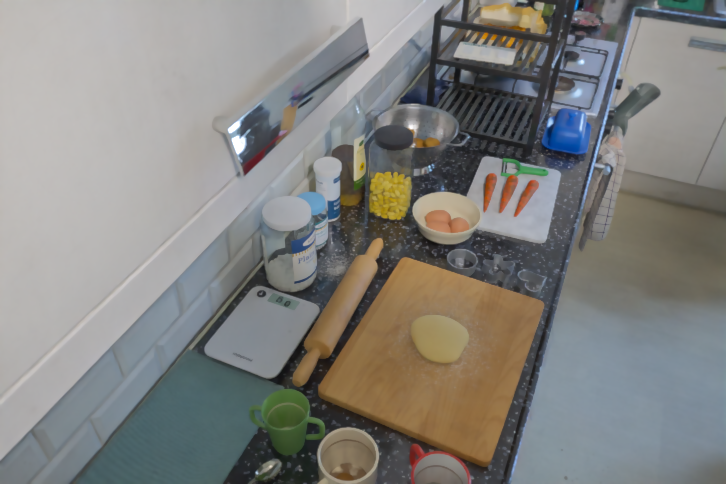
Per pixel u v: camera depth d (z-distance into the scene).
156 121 0.373
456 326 1.072
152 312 0.966
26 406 0.338
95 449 0.924
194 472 0.913
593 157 1.605
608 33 2.264
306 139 0.580
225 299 1.176
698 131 2.695
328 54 0.516
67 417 0.845
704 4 2.516
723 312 2.431
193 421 0.980
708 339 2.322
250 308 1.152
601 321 2.387
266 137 0.447
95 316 0.371
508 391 1.013
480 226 1.362
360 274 1.180
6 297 0.305
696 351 2.277
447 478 0.872
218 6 0.399
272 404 0.930
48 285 0.329
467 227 1.312
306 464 0.929
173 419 0.983
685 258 2.678
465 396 1.005
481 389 1.016
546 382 2.161
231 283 1.180
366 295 1.207
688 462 1.930
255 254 1.249
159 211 0.401
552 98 1.767
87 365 0.376
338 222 1.384
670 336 2.332
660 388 2.147
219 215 0.472
